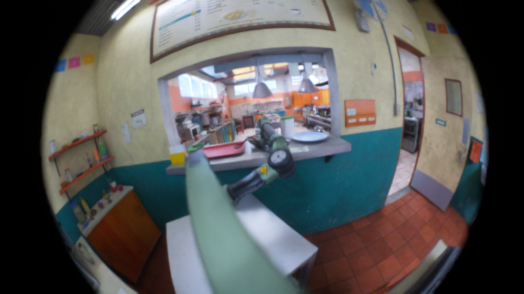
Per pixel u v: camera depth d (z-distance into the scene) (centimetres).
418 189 110.6
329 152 78.5
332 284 63.4
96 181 65.8
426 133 96.3
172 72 73.5
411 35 53.5
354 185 106.5
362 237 98.5
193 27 62.3
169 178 98.2
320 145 82.7
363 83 78.5
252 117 776.4
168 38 62.7
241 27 64.6
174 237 47.6
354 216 121.9
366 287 46.0
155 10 48.5
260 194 104.2
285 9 61.0
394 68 72.2
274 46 71.2
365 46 68.4
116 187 87.5
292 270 32.7
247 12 61.4
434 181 79.6
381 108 84.5
